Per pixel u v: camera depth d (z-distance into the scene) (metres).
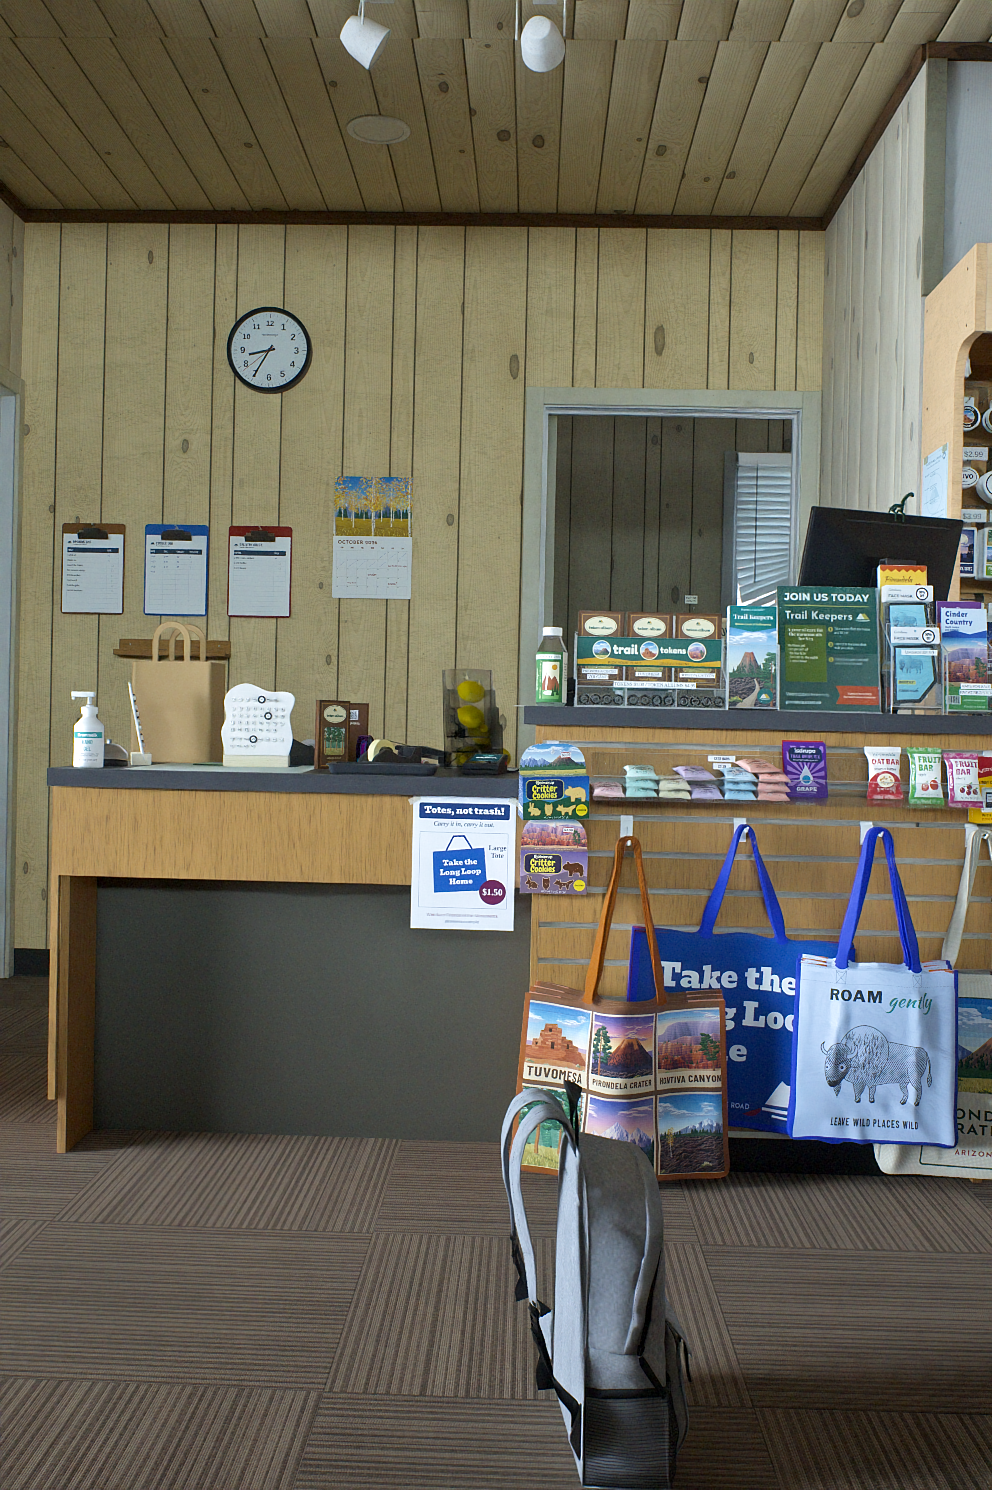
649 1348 1.661
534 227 4.797
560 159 4.327
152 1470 1.686
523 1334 2.093
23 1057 3.718
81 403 4.855
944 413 3.344
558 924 2.865
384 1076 3.069
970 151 3.534
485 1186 2.766
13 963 4.878
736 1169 2.891
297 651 4.840
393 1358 2.003
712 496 7.191
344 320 4.822
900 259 3.756
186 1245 2.416
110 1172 2.795
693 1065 2.763
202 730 3.351
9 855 4.831
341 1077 3.072
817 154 4.250
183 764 3.250
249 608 4.828
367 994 3.068
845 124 4.023
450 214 4.791
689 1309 2.196
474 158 4.342
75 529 4.846
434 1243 2.454
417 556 4.823
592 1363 1.667
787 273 4.770
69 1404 1.843
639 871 2.766
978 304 3.123
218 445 4.841
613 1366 1.653
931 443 3.450
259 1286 2.248
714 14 3.419
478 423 4.810
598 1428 1.666
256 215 4.813
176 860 2.877
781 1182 2.829
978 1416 1.865
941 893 2.826
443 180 4.514
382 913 3.065
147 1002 3.084
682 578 7.201
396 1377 1.945
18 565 4.840
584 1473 1.671
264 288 4.830
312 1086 3.074
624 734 2.844
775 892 2.850
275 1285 2.254
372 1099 3.070
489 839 2.854
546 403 4.787
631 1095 2.710
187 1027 3.082
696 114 3.983
